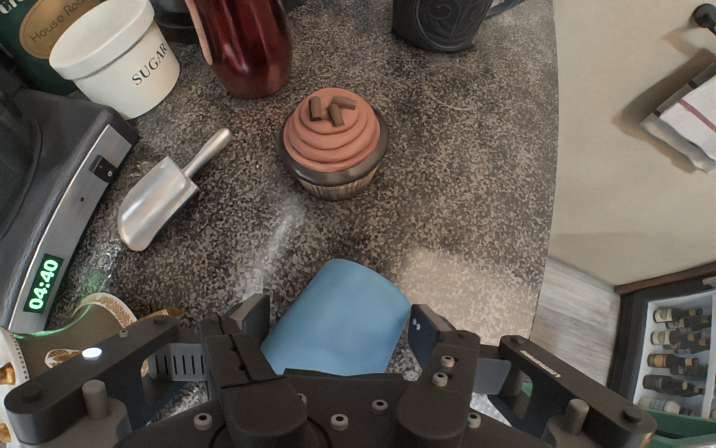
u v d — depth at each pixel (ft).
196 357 0.257
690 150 1.264
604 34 1.109
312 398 0.182
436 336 0.330
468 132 0.693
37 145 0.462
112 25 0.476
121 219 0.540
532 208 0.633
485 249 0.594
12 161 0.314
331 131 0.446
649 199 1.931
